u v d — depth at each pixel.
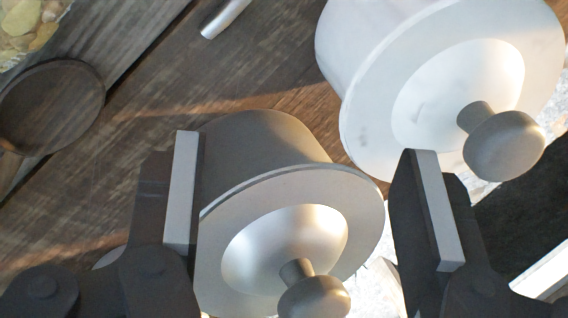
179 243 0.147
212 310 0.322
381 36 0.275
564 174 2.021
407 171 0.176
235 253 0.296
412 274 0.165
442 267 0.154
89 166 0.330
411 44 0.260
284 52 0.326
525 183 1.986
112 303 0.139
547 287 1.762
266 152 0.306
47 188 0.330
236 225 0.290
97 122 0.315
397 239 0.179
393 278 1.918
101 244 0.364
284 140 0.315
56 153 0.320
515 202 2.030
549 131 1.870
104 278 0.143
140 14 0.289
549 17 0.275
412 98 0.271
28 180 0.325
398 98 0.274
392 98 0.273
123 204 0.352
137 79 0.308
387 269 1.941
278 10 0.310
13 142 0.300
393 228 0.184
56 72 0.285
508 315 0.143
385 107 0.275
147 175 0.165
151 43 0.301
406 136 0.284
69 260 0.364
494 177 0.264
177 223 0.150
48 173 0.324
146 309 0.133
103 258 0.367
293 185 0.287
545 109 1.806
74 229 0.352
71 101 0.299
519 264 2.260
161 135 0.332
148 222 0.155
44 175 0.324
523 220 2.104
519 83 0.282
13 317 0.129
